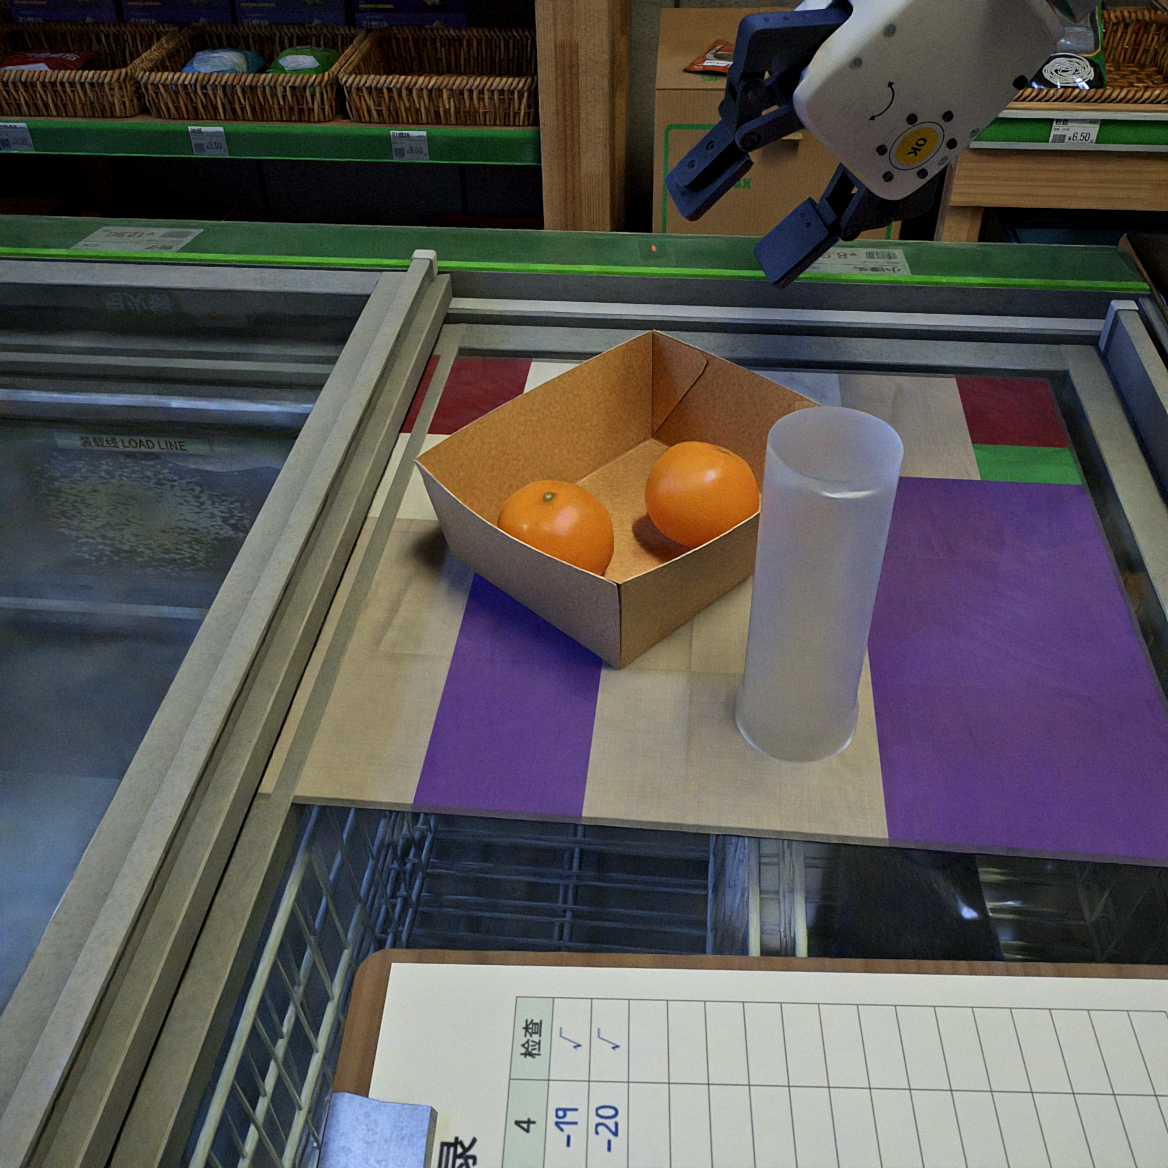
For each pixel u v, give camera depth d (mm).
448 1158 386
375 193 2377
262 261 828
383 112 1824
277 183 2385
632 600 522
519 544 536
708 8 1893
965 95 534
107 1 2008
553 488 584
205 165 2376
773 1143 388
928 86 524
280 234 886
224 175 2386
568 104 1740
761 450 651
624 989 431
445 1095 402
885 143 545
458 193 2359
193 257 833
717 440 671
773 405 636
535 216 2265
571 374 645
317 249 856
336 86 1844
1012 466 679
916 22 499
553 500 576
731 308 808
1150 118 1463
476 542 581
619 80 2068
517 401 625
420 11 1968
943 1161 383
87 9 2021
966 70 522
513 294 822
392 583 610
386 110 1821
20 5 2030
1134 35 1753
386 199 2383
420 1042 417
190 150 1879
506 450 629
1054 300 784
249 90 1819
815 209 604
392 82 1786
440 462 597
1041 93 1488
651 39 2132
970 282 784
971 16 502
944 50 511
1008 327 782
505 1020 422
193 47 2012
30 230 897
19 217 2133
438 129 1816
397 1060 412
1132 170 1515
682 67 1675
